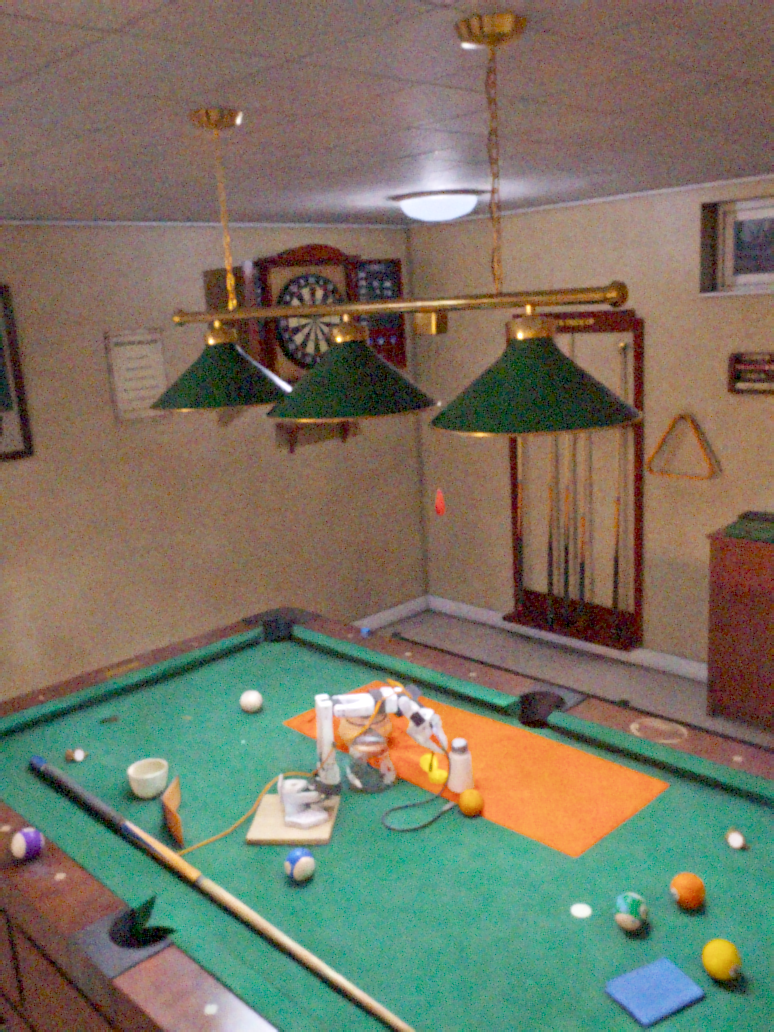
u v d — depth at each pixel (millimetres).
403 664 2610
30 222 3594
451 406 1432
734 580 3707
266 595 4656
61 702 2498
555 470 4654
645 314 4129
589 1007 1383
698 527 4153
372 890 1689
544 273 4466
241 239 4300
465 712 2381
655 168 3249
